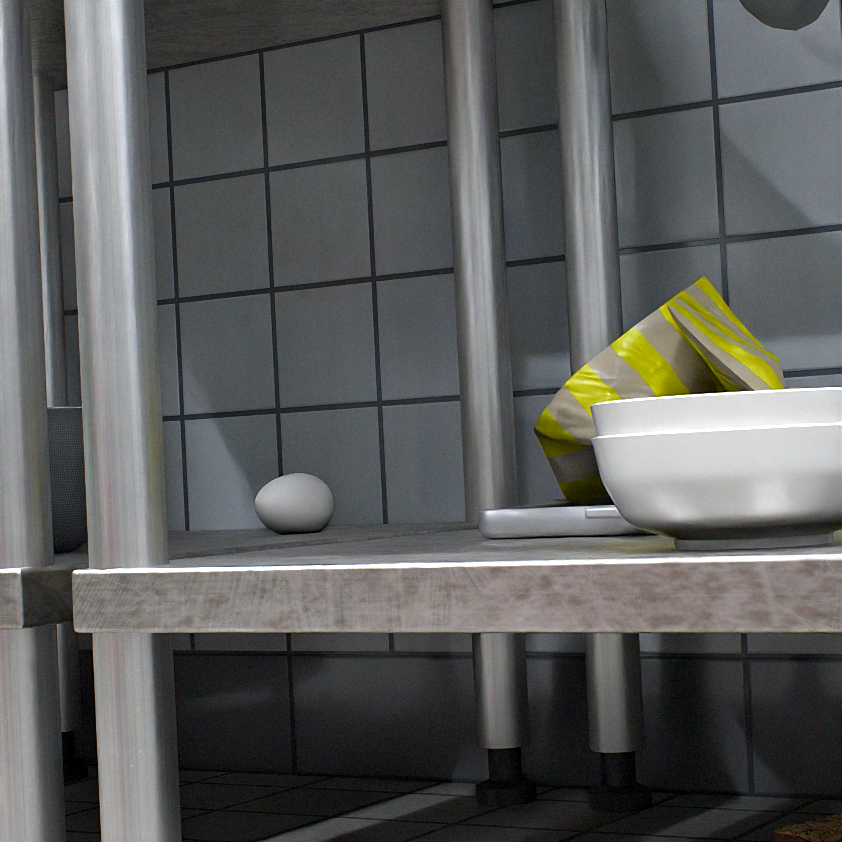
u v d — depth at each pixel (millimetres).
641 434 790
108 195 916
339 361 1553
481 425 1397
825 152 1346
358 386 1544
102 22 918
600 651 1347
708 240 1390
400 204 1523
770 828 1254
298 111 1573
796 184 1356
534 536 1030
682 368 1077
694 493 781
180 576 889
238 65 1604
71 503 1148
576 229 1356
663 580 765
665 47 1407
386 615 832
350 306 1547
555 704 1454
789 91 1359
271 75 1586
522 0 1467
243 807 1434
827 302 1345
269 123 1588
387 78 1529
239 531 1472
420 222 1514
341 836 1299
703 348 1000
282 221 1581
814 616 734
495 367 1398
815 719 1350
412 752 1519
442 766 1505
